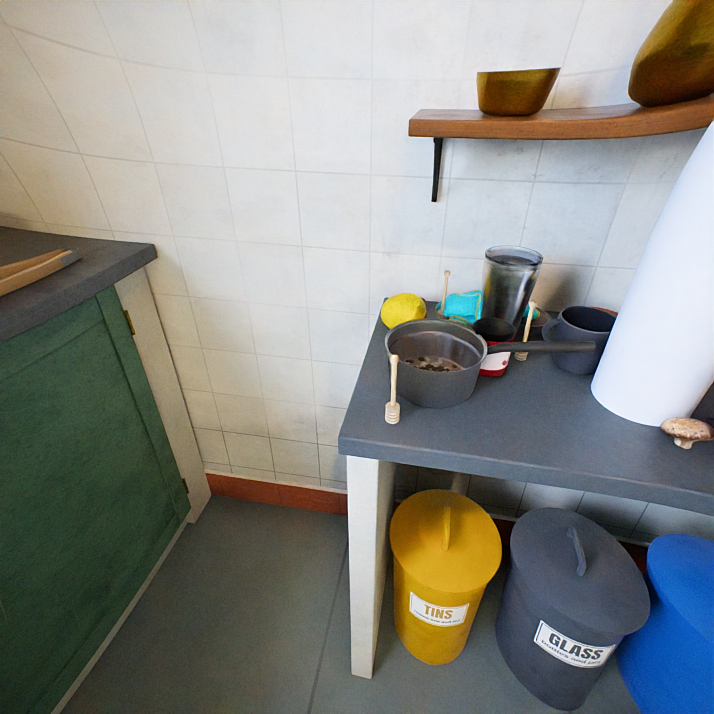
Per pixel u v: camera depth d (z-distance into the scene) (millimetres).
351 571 804
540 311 839
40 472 801
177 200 912
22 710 920
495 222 819
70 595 924
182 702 1020
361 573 801
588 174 750
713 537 1155
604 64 676
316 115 775
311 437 1237
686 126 544
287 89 761
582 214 785
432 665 1056
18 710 913
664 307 527
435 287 913
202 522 1369
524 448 562
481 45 683
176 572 1237
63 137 888
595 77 683
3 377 714
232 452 1336
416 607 931
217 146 836
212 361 1143
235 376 1158
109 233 986
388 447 568
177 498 1226
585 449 563
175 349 1143
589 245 812
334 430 1204
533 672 982
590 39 665
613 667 1088
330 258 920
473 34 678
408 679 1034
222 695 1020
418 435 579
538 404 637
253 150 827
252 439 1286
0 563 784
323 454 1267
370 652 965
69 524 880
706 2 540
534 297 886
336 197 847
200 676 1048
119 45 784
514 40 675
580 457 551
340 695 1011
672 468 540
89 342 862
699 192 477
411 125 585
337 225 877
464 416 613
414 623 977
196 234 947
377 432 583
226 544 1306
